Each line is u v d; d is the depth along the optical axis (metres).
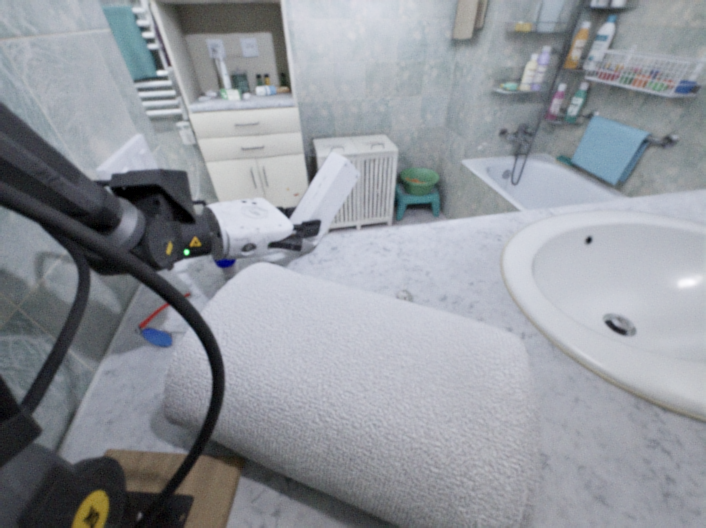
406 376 0.246
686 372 0.356
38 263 0.311
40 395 0.142
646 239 0.638
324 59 1.720
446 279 0.500
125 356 0.385
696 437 0.310
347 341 0.270
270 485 0.280
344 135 2.036
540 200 2.061
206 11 1.465
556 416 0.328
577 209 0.681
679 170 1.345
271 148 1.647
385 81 1.869
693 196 0.736
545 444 0.307
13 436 0.125
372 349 0.263
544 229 0.597
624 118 1.544
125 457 0.287
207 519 0.251
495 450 0.210
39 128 0.334
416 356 0.257
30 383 0.283
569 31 1.589
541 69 1.600
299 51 1.669
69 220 0.105
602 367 0.365
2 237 0.276
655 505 0.266
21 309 0.286
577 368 0.373
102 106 0.456
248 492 0.276
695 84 1.202
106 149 0.452
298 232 0.453
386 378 0.245
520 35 1.551
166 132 1.785
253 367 0.254
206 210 0.388
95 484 0.165
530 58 1.639
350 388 0.241
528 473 0.213
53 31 0.373
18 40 0.320
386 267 0.523
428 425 0.222
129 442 0.307
